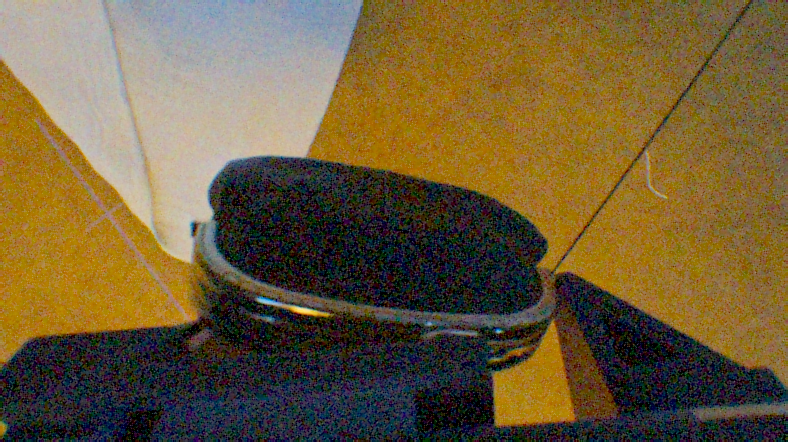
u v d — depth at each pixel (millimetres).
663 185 285
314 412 68
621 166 284
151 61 277
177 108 280
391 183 143
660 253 290
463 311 104
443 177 285
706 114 280
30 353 83
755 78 277
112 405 73
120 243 291
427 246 117
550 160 284
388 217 122
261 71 278
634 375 92
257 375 72
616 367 94
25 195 288
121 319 297
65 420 81
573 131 282
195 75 278
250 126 281
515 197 286
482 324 98
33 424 82
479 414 73
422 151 284
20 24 269
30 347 85
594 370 98
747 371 89
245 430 67
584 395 108
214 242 107
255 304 92
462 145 283
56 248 292
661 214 287
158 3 274
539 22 275
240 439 66
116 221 290
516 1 273
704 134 281
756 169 284
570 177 285
